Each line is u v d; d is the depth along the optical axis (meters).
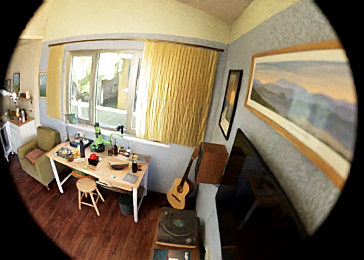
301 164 0.398
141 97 2.001
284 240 0.255
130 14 1.769
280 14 0.561
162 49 1.850
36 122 2.324
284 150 0.523
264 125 0.740
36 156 1.783
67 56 2.012
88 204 1.736
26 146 1.806
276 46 0.649
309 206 0.287
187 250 1.071
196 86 1.930
